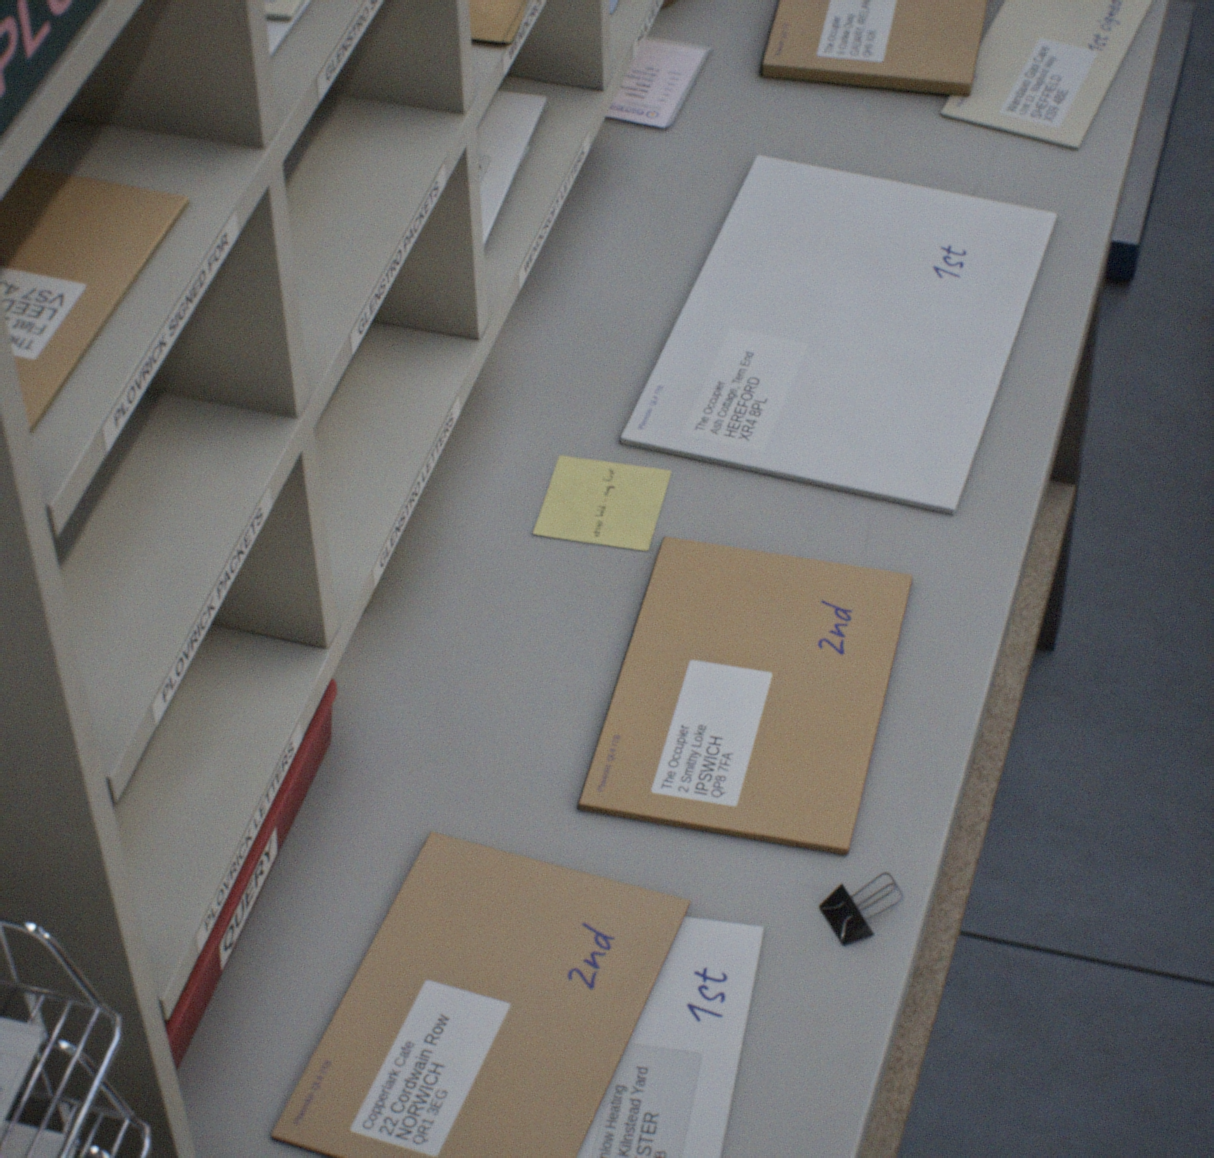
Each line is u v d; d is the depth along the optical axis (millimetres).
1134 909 2658
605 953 1639
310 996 1630
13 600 1187
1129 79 2226
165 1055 1433
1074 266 2066
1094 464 3076
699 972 1634
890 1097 2244
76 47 1102
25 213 1295
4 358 1099
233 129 1326
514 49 1688
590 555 1871
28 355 1226
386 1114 1567
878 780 1734
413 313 1747
